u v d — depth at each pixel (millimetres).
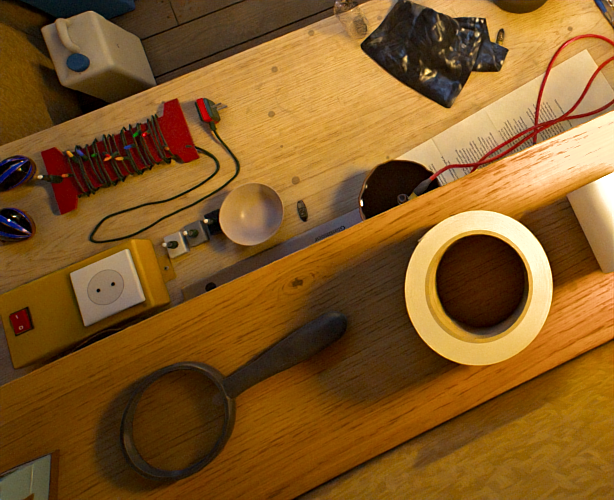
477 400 522
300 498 506
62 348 937
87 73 1750
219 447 501
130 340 529
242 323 533
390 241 547
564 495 287
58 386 522
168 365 517
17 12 1883
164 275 1000
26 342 934
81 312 934
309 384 523
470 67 1059
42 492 498
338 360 527
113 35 1845
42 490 498
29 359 930
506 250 547
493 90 1071
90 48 1762
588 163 563
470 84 1073
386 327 533
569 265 545
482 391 524
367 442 515
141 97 1062
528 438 387
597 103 1067
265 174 1038
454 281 541
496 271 543
